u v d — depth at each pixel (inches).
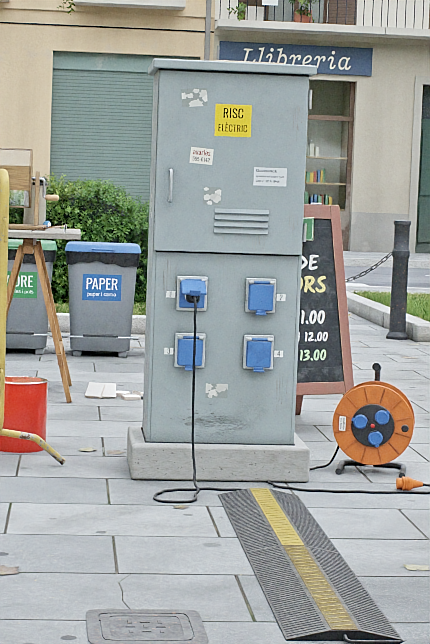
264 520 164.57
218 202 187.98
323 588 136.48
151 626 125.84
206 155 187.26
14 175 257.20
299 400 249.18
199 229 188.10
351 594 136.21
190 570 145.17
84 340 324.35
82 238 403.51
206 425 191.25
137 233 407.74
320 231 235.89
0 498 175.24
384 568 148.65
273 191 188.51
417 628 128.18
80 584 138.59
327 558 149.51
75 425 231.00
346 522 169.11
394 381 301.24
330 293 234.96
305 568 143.43
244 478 190.37
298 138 188.16
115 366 309.45
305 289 233.06
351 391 198.27
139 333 378.47
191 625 126.37
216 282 189.58
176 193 187.38
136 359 323.51
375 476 197.67
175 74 185.94
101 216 404.99
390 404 197.51
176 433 190.98
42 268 251.49
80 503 174.17
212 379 190.74
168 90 186.05
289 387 191.78
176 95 186.20
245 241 188.79
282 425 192.18
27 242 250.13
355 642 122.70
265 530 160.13
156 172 186.98
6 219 185.69
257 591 138.38
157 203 187.28
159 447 189.00
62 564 145.68
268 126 187.65
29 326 324.15
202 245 188.33
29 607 130.37
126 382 284.57
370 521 170.06
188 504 175.79
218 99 186.74
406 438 197.52
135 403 257.16
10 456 202.60
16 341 324.34
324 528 165.66
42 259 272.48
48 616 127.86
